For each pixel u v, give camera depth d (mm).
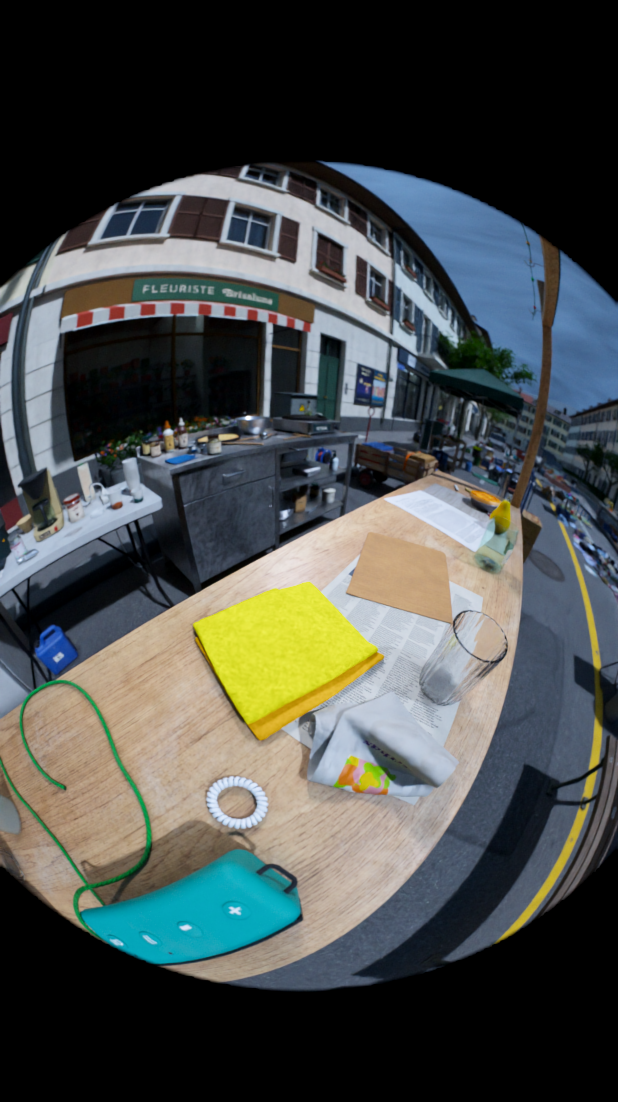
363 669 279
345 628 326
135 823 123
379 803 167
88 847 75
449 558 480
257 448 1328
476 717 228
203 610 346
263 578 405
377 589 395
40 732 157
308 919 65
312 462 2325
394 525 571
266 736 217
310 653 288
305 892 93
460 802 152
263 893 64
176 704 237
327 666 275
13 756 108
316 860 123
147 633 306
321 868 116
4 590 577
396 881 95
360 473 3283
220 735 218
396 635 327
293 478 1917
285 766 199
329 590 390
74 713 196
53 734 164
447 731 219
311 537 506
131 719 212
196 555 1408
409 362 7390
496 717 223
